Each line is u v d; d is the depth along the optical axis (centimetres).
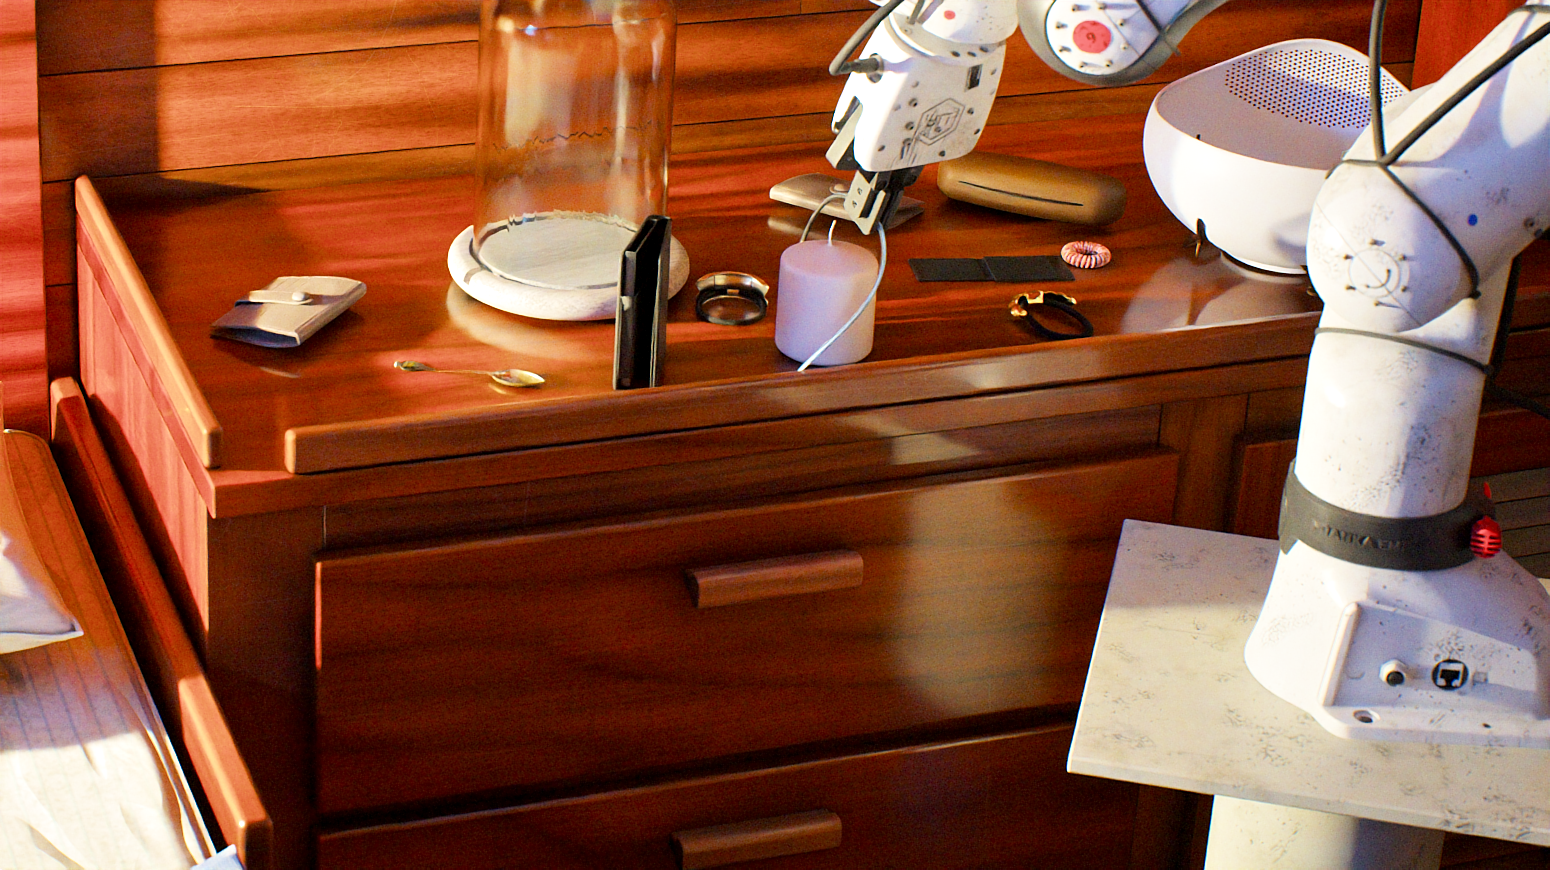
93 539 246.0
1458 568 206.4
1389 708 208.3
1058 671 240.2
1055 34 200.0
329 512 219.0
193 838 205.1
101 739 216.1
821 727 235.6
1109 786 246.0
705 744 233.1
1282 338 234.4
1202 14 197.8
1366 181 192.8
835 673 234.1
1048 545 235.5
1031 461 234.7
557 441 219.6
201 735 211.7
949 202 261.7
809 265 230.6
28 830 205.9
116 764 213.3
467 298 242.0
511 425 218.0
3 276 254.7
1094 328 239.7
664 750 232.2
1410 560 205.1
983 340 237.3
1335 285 193.7
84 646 227.0
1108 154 272.5
